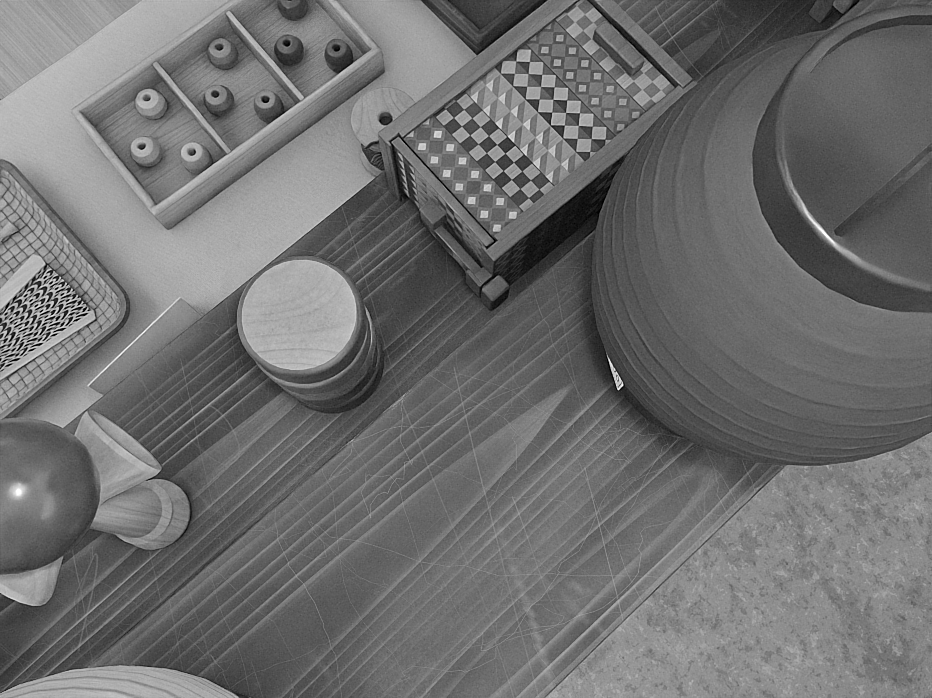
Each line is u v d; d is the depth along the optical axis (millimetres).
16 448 314
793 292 219
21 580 352
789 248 216
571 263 411
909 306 210
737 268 226
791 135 207
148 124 643
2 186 627
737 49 549
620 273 268
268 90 623
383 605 375
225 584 377
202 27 635
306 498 386
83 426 366
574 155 456
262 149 626
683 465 388
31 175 640
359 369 434
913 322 216
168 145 639
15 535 309
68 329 605
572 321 404
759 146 219
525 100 463
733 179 226
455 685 367
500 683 367
